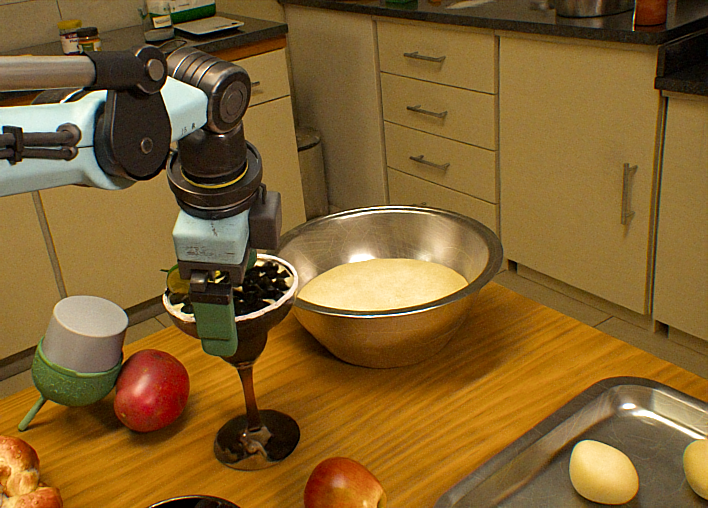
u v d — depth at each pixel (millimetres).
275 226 598
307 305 778
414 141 2794
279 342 913
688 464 642
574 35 2062
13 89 358
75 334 743
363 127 3000
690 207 2003
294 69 3278
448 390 800
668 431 719
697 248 2025
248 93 540
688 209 2009
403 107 2785
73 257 2427
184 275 599
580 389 782
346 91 3018
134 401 757
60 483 747
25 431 823
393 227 968
